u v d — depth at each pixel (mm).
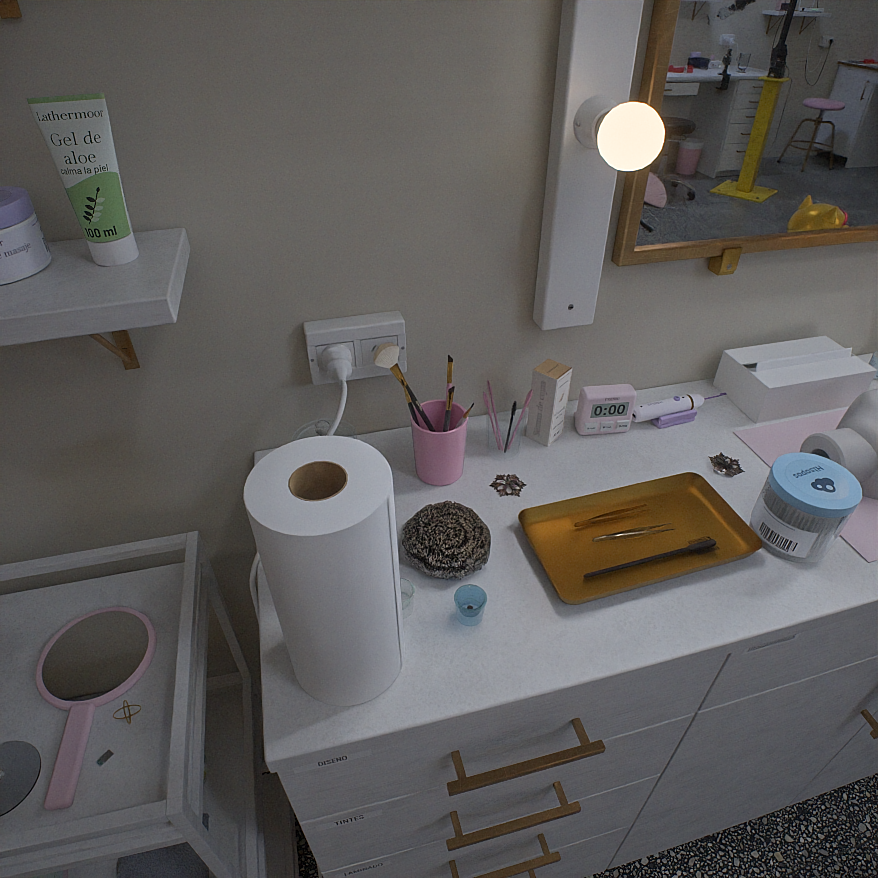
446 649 562
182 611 666
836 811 1200
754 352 867
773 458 770
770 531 636
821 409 850
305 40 535
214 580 808
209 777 875
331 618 437
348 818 619
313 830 618
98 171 482
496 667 547
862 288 893
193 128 555
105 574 860
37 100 454
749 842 1161
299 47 537
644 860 1143
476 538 645
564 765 680
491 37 570
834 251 836
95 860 523
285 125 573
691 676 618
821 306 894
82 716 603
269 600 606
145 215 590
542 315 740
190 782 566
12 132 518
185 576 705
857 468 681
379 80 570
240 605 972
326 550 392
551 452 786
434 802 651
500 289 742
